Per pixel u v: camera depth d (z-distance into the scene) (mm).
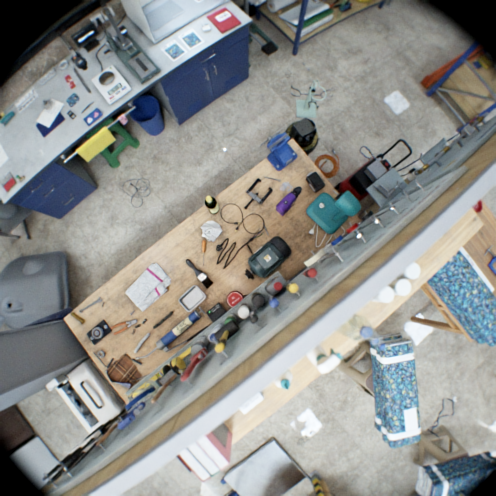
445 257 982
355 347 2537
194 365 976
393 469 2462
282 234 1720
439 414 2503
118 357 1641
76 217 2549
